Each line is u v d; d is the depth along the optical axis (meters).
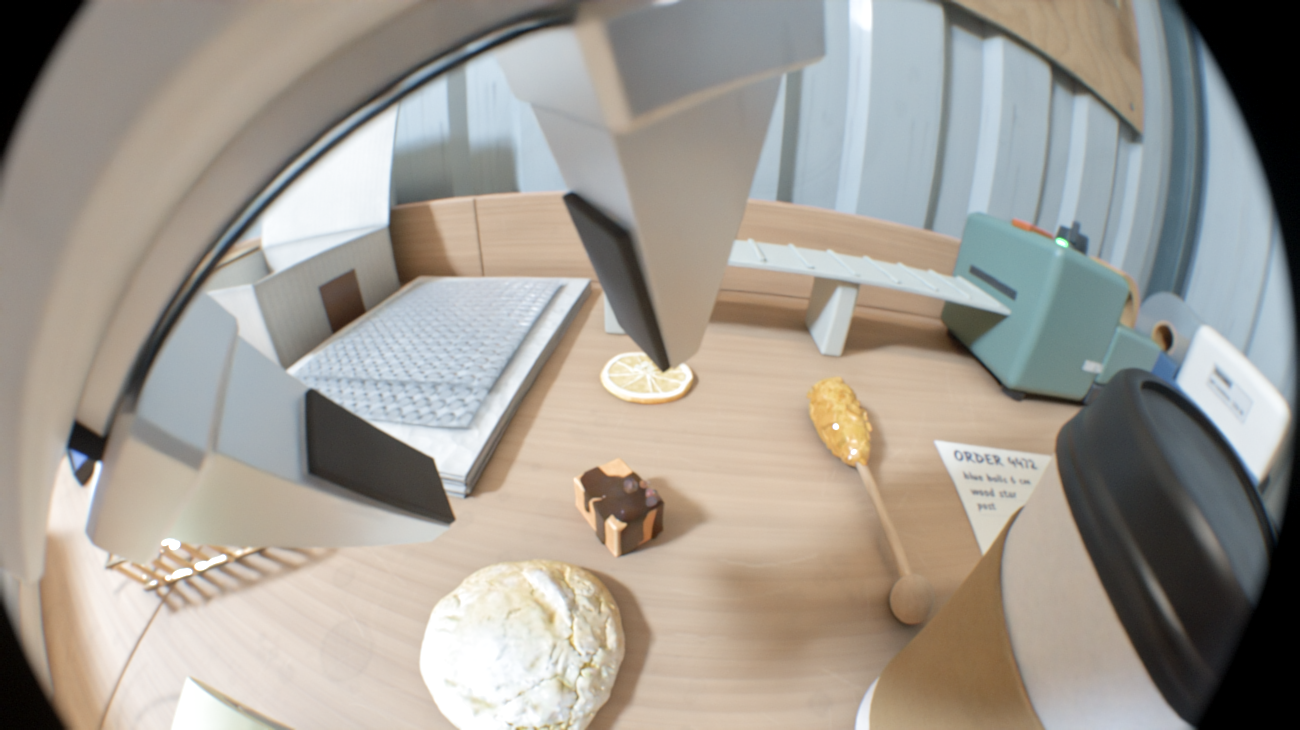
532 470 0.161
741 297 0.345
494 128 0.380
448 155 0.387
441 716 0.073
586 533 0.135
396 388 0.192
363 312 0.304
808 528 0.134
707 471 0.162
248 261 0.318
